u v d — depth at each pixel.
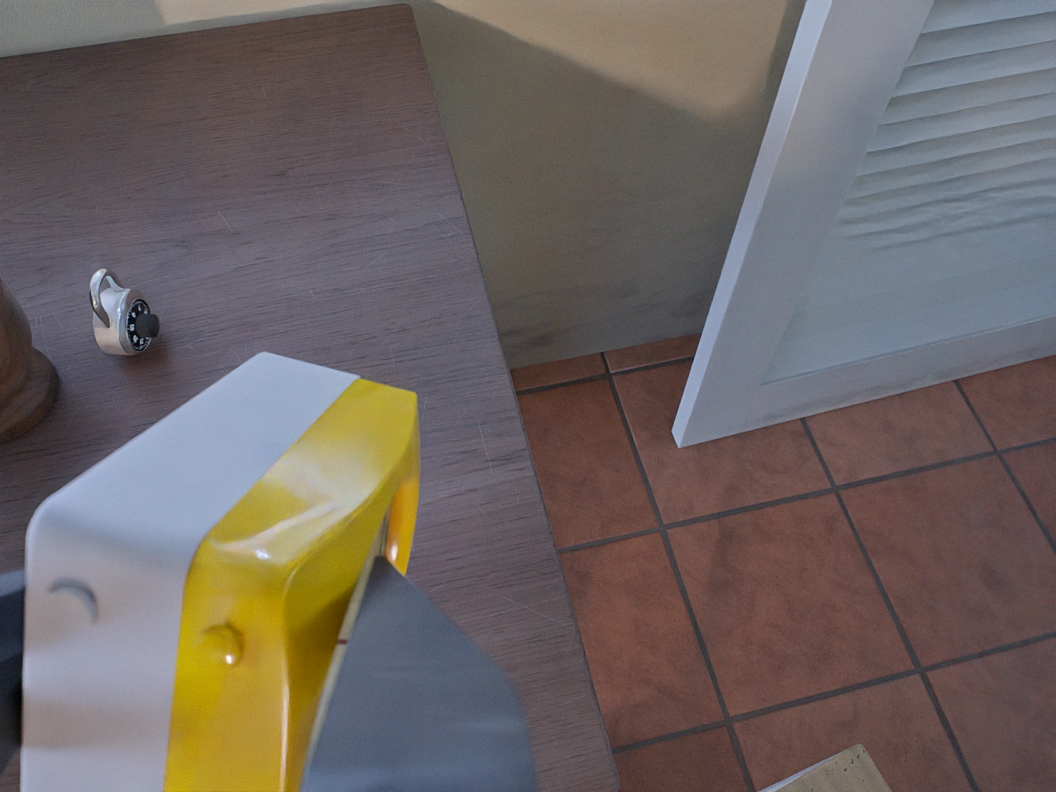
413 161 0.724
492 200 1.140
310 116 0.753
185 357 0.614
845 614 1.280
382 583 0.124
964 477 1.405
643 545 1.334
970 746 1.181
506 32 0.926
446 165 0.722
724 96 1.081
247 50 0.801
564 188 1.153
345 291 0.648
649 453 1.422
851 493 1.386
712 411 1.332
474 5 0.890
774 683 1.225
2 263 0.659
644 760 1.167
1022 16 0.796
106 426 0.583
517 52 0.951
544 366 1.512
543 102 1.020
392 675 0.089
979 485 1.397
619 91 1.033
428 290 0.650
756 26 1.000
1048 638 1.265
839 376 1.352
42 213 0.687
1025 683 1.228
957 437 1.447
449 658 0.094
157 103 0.760
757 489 1.390
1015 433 1.451
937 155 0.946
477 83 0.974
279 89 0.772
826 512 1.369
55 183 0.706
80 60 0.791
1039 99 0.930
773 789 0.550
